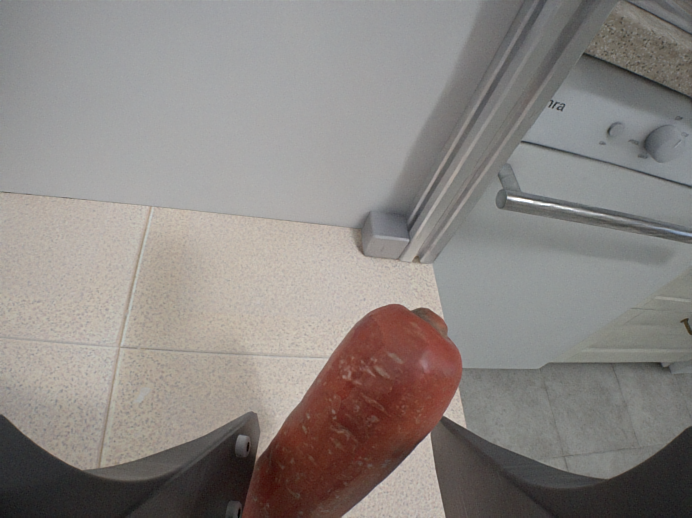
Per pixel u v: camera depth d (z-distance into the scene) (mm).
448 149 281
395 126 274
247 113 257
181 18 204
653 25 325
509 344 912
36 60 210
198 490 89
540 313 796
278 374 271
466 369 1141
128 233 298
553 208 449
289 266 319
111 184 293
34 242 273
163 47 216
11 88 221
